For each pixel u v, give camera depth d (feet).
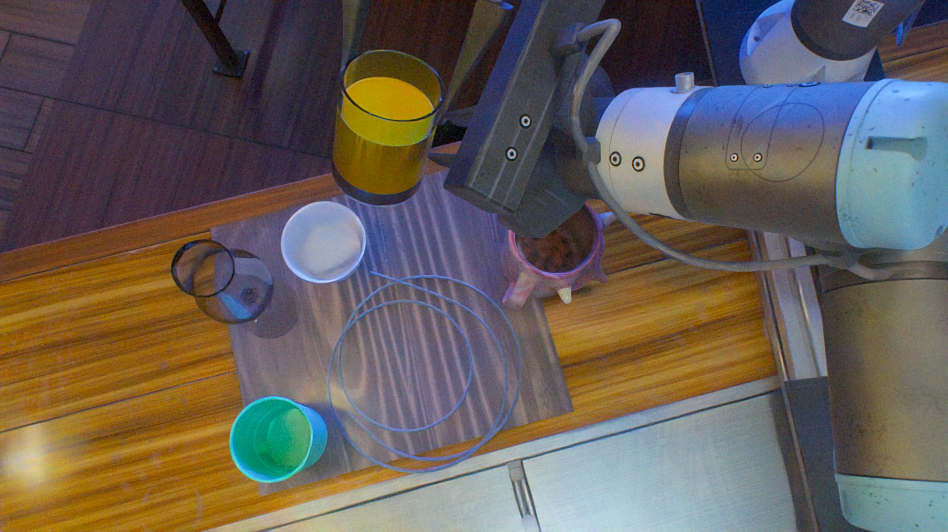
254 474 2.050
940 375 0.963
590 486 2.324
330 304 2.465
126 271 2.504
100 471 2.348
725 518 2.300
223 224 2.543
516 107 1.031
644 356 2.428
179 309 2.472
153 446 2.366
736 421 2.370
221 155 6.110
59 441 2.371
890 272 1.013
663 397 2.396
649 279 2.490
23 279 2.499
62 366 2.428
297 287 2.479
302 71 6.291
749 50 2.445
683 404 2.385
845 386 1.040
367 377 2.406
